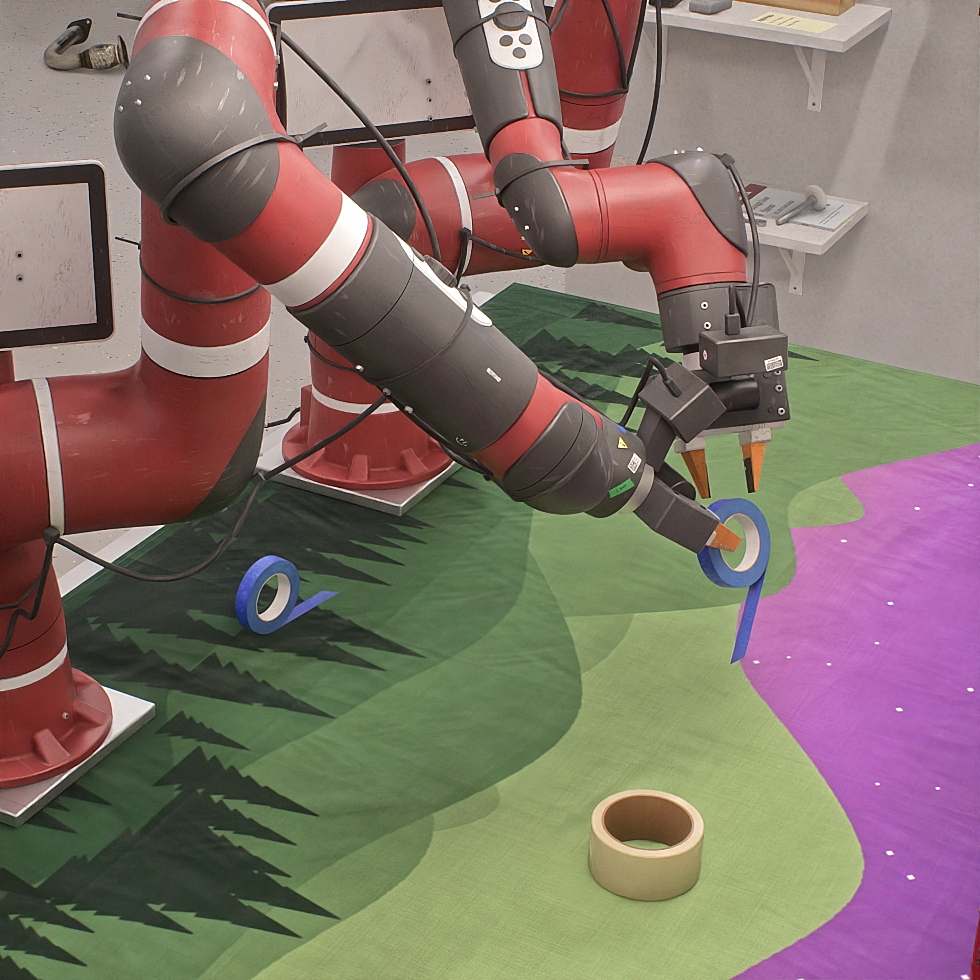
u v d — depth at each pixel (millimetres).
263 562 2132
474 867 1826
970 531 2405
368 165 2306
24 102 6094
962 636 2196
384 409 2418
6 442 1703
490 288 4904
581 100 2215
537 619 2203
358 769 1952
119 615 2187
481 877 1814
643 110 3852
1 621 1847
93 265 1765
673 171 1867
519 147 1868
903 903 1798
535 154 1861
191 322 1665
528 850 1850
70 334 1787
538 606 2227
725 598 2253
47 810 1882
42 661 1894
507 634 2175
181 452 1736
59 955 1708
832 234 3567
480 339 1523
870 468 2542
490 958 1719
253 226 1418
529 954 1725
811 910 1786
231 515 2390
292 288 1456
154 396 1727
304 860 1828
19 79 6297
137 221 5238
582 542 2356
